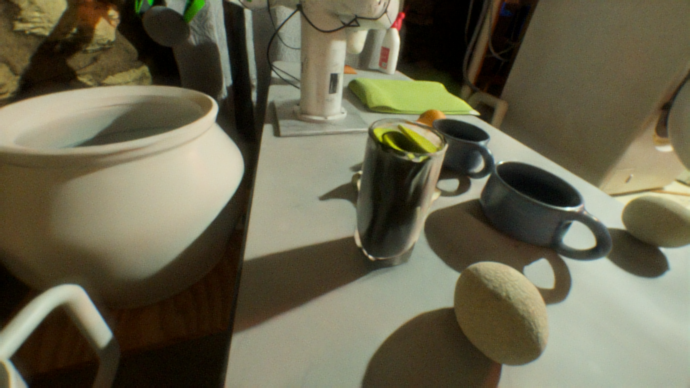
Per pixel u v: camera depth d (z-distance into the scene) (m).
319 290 0.224
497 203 0.311
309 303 0.213
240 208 0.373
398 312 0.216
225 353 0.177
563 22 1.233
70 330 0.302
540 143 1.355
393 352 0.190
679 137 0.870
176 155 0.279
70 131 0.331
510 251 0.295
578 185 0.457
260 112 1.426
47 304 0.175
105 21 0.537
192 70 0.816
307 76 0.504
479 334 0.175
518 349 0.163
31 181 0.223
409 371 0.181
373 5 0.425
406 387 0.173
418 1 3.116
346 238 0.280
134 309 0.330
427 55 3.520
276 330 0.193
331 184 0.363
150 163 0.259
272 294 0.216
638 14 0.972
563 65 1.236
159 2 0.783
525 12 2.614
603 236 0.255
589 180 1.140
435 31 3.369
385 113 0.666
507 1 1.445
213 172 0.314
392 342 0.196
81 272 0.242
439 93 0.861
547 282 0.264
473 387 0.178
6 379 0.132
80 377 0.278
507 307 0.170
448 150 0.418
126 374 0.285
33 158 0.211
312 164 0.403
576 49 1.180
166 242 0.273
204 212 0.300
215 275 0.383
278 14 1.167
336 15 0.494
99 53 0.533
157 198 0.262
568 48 1.213
